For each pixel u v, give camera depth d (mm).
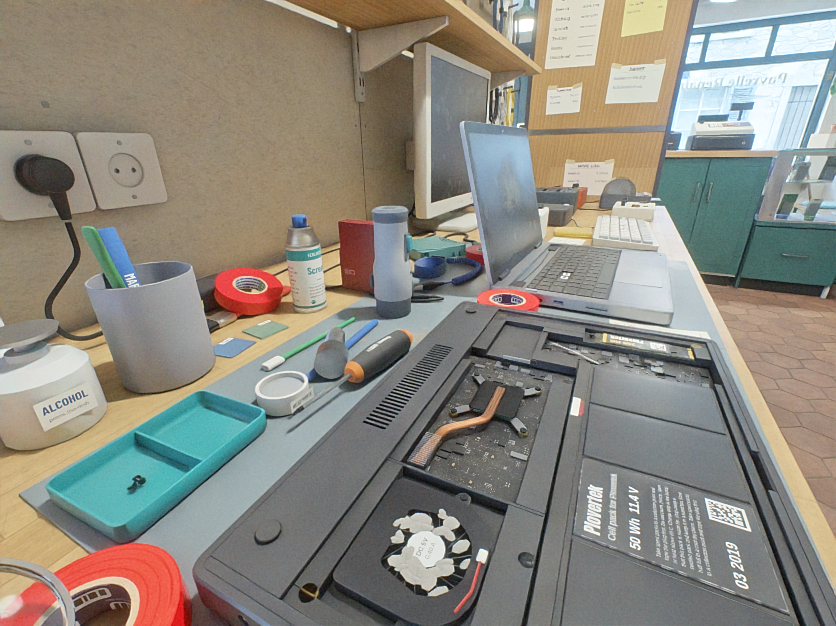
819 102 3936
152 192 501
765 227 2662
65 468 264
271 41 662
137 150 478
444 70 860
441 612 156
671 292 506
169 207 558
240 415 308
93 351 424
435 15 740
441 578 169
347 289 598
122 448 271
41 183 380
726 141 2579
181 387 356
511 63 1180
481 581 167
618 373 317
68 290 469
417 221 1051
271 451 276
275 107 692
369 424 261
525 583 165
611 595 161
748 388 340
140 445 280
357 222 548
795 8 3724
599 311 480
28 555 209
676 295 546
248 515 195
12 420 271
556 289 524
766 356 1959
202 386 357
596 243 818
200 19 553
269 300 508
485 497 208
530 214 719
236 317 491
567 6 1661
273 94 684
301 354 406
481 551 178
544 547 180
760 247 2711
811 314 2424
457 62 905
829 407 1576
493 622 152
